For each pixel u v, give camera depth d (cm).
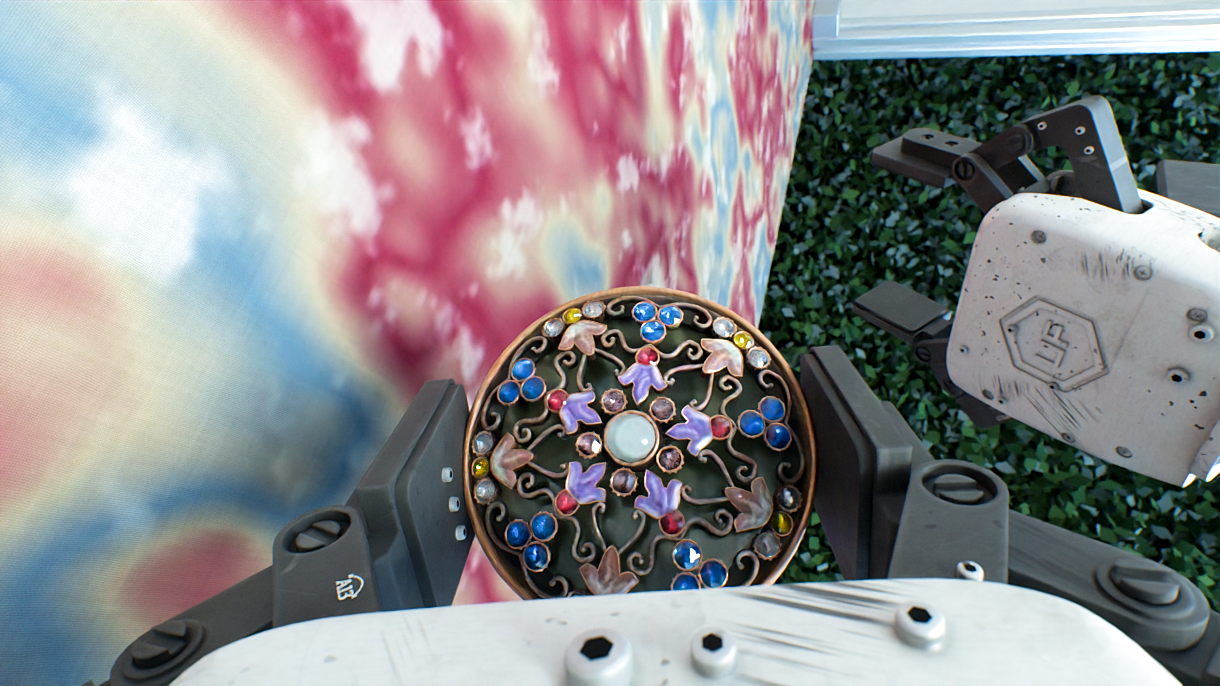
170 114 13.4
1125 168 24.0
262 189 15.5
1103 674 5.5
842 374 11.8
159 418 13.9
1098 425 25.9
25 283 11.5
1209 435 22.7
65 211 11.9
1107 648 5.7
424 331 21.8
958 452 307.8
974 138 367.1
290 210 16.3
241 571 16.3
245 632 8.6
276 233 16.0
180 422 14.4
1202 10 80.2
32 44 11.1
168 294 13.8
